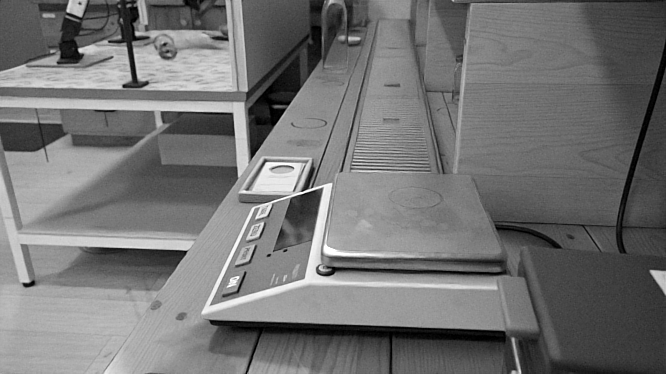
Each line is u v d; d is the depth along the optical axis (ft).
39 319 6.166
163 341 1.684
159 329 1.740
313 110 4.156
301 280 1.611
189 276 2.023
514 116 2.230
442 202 1.908
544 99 2.192
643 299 1.107
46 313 6.266
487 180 2.346
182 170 8.237
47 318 6.180
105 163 10.723
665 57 1.958
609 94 2.161
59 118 13.643
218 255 2.162
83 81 5.970
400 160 2.999
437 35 4.508
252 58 5.659
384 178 2.117
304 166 2.986
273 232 2.005
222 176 8.005
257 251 1.904
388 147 3.189
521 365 1.157
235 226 2.391
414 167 2.898
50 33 10.638
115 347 5.711
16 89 5.744
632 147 2.231
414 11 9.186
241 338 1.693
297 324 1.657
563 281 1.166
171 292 1.929
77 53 6.944
